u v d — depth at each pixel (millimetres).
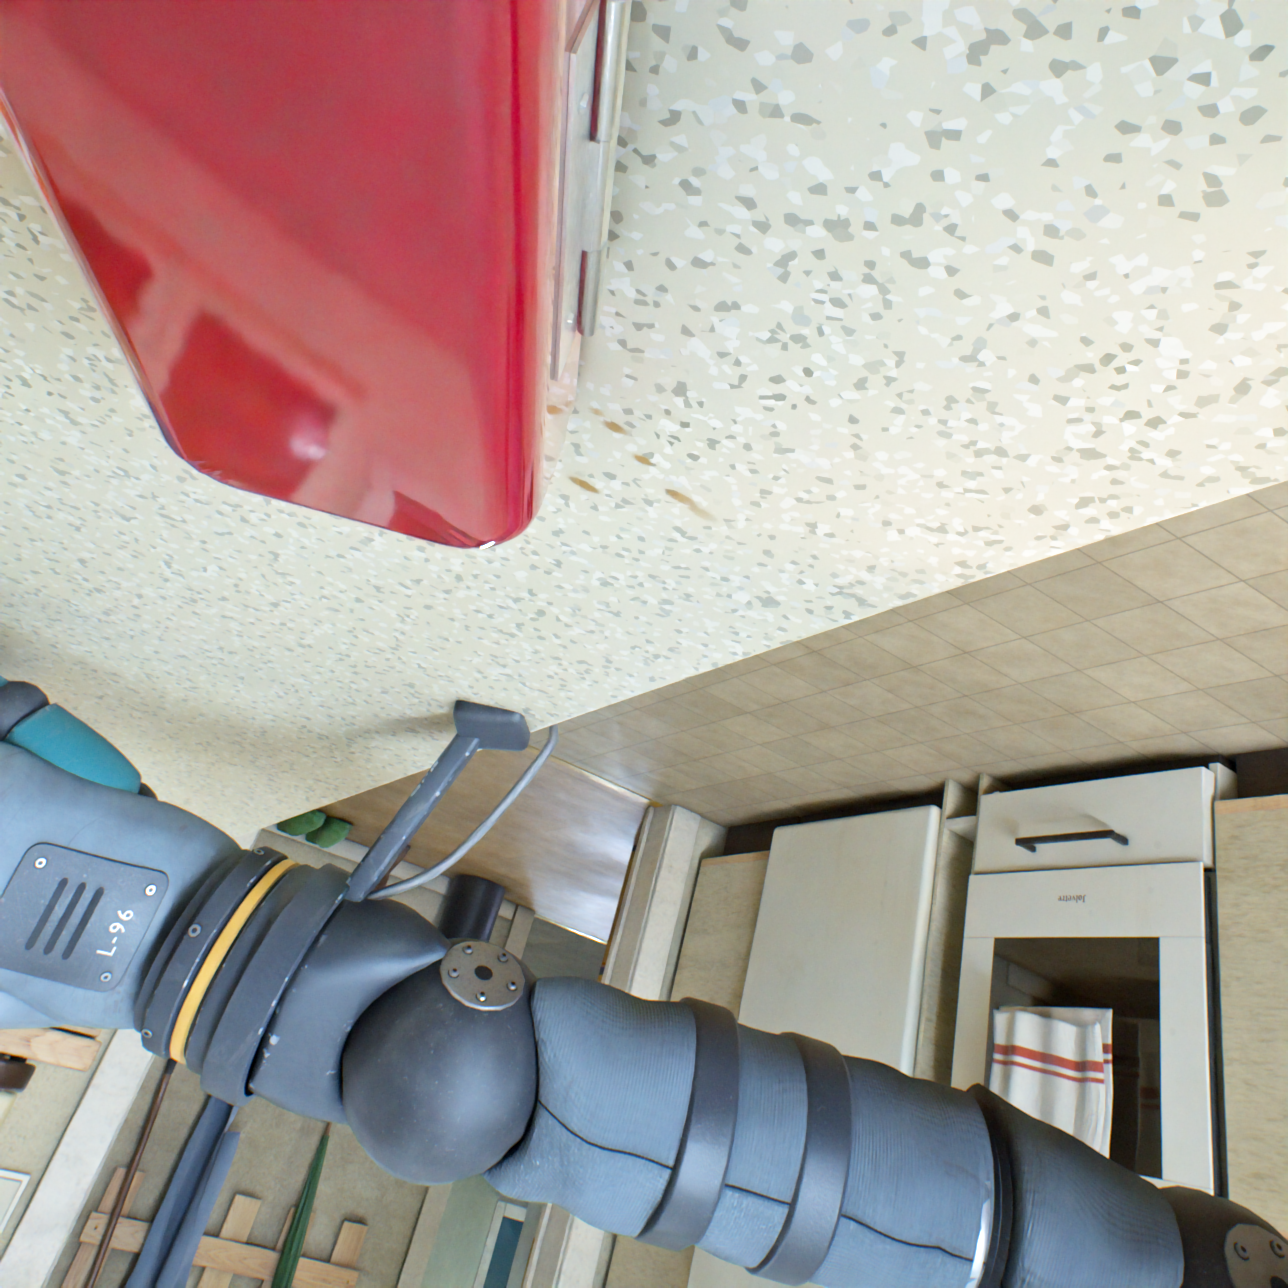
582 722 2744
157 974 352
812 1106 368
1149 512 202
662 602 281
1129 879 1971
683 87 150
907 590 246
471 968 365
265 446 183
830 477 217
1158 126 138
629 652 312
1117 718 2024
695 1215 351
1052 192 150
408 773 468
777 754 2600
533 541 270
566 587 287
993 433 194
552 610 301
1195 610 1675
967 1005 2120
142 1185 3836
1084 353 173
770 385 198
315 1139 4121
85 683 463
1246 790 1972
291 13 109
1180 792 1983
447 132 117
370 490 187
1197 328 164
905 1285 364
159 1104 3858
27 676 472
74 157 135
